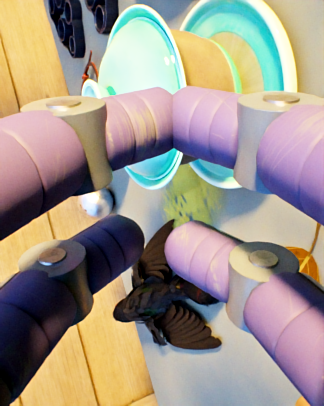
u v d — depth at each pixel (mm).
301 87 201
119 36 200
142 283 400
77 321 114
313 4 185
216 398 347
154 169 207
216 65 198
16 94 774
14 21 807
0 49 778
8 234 71
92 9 382
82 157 82
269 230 243
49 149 75
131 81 187
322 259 211
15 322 90
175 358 407
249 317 99
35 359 91
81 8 434
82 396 681
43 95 793
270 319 93
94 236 121
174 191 334
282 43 190
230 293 109
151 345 459
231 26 223
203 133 94
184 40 195
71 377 681
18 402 638
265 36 203
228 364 318
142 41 185
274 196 233
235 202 267
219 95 95
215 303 299
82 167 83
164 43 182
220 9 227
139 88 185
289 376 88
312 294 93
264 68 208
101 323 727
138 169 216
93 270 115
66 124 81
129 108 94
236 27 220
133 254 128
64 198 83
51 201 78
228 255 111
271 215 239
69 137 80
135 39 188
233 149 90
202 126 94
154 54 181
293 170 71
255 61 213
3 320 89
